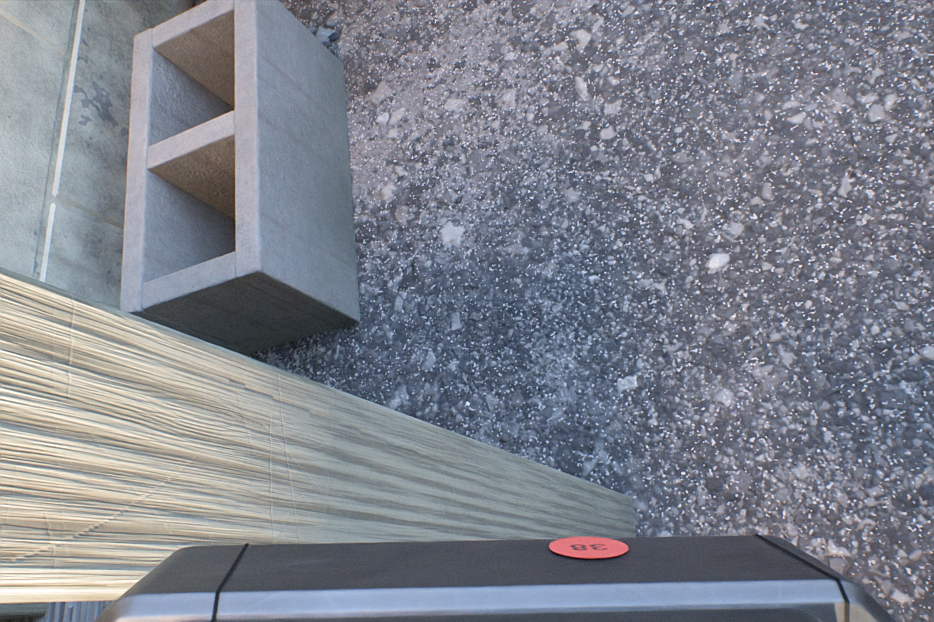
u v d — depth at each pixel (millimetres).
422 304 959
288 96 965
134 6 1187
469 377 905
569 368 857
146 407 253
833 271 772
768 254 802
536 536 537
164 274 929
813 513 720
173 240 958
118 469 239
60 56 1050
